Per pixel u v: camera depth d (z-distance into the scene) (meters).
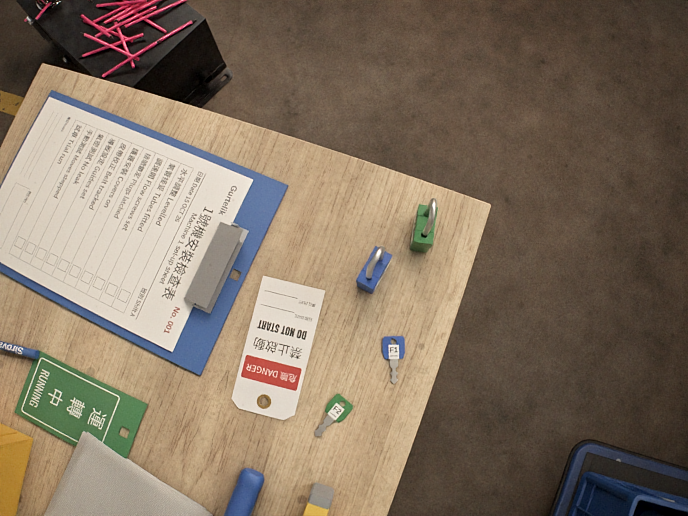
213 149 0.651
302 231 0.635
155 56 1.260
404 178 0.645
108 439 0.591
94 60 1.260
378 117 1.486
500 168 1.462
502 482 1.328
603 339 1.386
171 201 0.636
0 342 0.602
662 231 1.435
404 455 0.593
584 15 1.546
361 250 0.631
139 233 0.629
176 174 0.641
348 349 0.613
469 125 1.483
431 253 0.630
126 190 0.638
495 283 1.411
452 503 1.320
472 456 1.339
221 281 0.621
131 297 0.617
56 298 0.618
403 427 0.598
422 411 0.601
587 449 1.163
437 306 0.620
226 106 1.492
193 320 0.615
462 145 1.473
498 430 1.350
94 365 0.609
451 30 1.532
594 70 1.514
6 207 0.635
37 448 0.592
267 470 0.590
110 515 0.572
